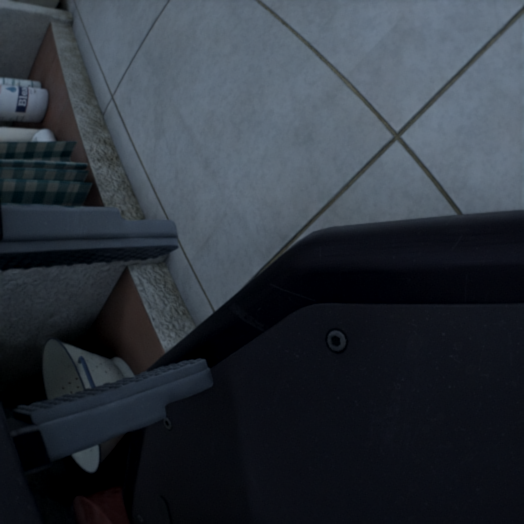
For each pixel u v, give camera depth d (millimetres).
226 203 521
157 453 205
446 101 330
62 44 811
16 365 626
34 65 910
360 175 399
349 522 125
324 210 430
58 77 758
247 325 152
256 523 157
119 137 698
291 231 457
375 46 369
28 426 83
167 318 551
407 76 351
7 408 776
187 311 583
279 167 462
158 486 210
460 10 303
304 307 135
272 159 468
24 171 496
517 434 88
